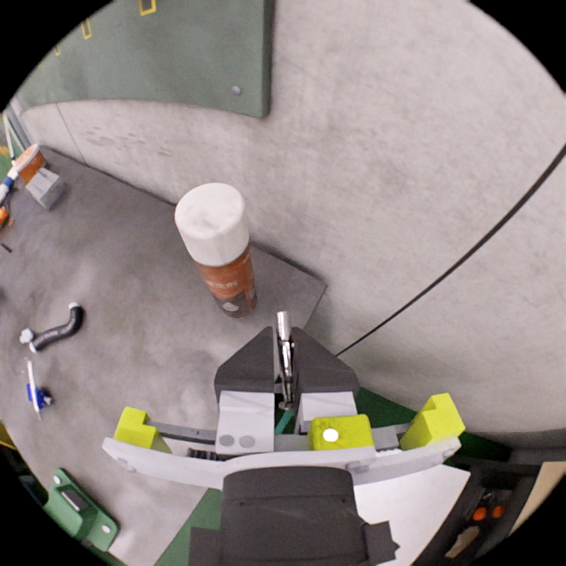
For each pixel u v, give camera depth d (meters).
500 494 0.656
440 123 0.156
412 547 0.220
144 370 0.363
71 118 0.395
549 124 0.086
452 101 0.133
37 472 0.222
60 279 0.411
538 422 0.488
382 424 1.089
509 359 0.351
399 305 0.420
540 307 0.224
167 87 0.224
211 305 0.416
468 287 0.290
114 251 0.445
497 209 0.183
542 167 0.118
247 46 0.153
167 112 0.288
